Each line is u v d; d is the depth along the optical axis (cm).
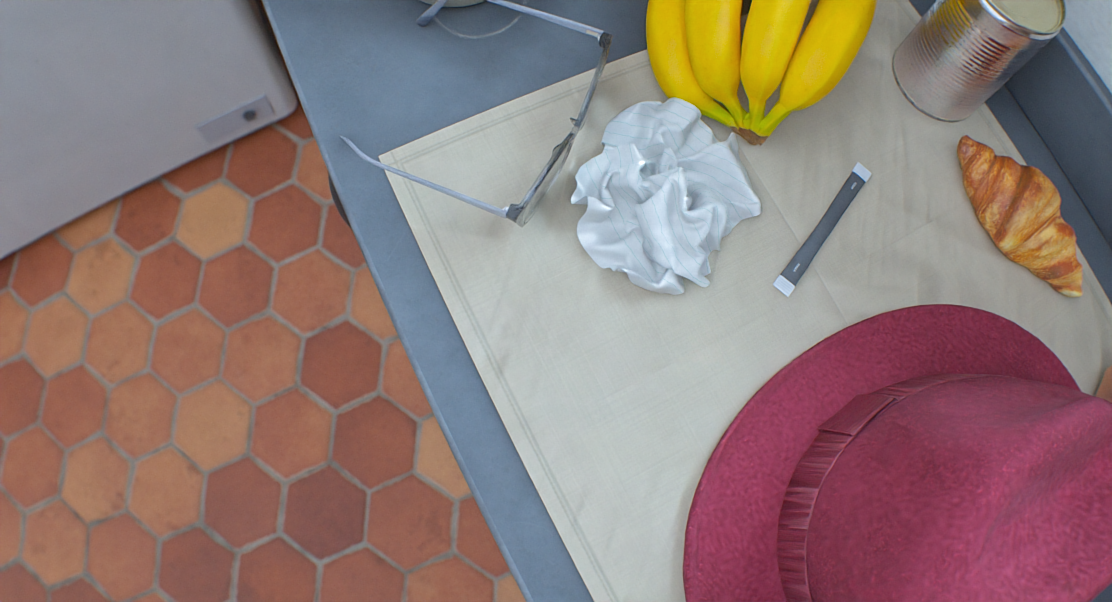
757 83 38.0
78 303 122.6
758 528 35.2
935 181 43.6
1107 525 25.1
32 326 120.3
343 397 121.2
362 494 116.2
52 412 115.7
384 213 40.5
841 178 43.0
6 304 121.2
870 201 42.7
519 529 35.6
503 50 44.4
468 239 40.1
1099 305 41.7
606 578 34.9
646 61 44.7
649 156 42.2
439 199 40.8
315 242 129.7
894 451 30.4
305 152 135.3
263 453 117.0
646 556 35.4
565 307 39.2
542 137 42.4
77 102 98.6
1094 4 38.2
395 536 114.5
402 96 42.9
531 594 34.6
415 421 120.9
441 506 116.6
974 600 24.5
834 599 28.5
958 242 42.3
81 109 100.4
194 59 105.6
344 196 40.6
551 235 40.5
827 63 36.6
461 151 41.8
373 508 115.7
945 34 39.4
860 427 33.5
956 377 34.6
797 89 37.7
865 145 44.0
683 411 37.9
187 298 124.5
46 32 83.4
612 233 40.4
